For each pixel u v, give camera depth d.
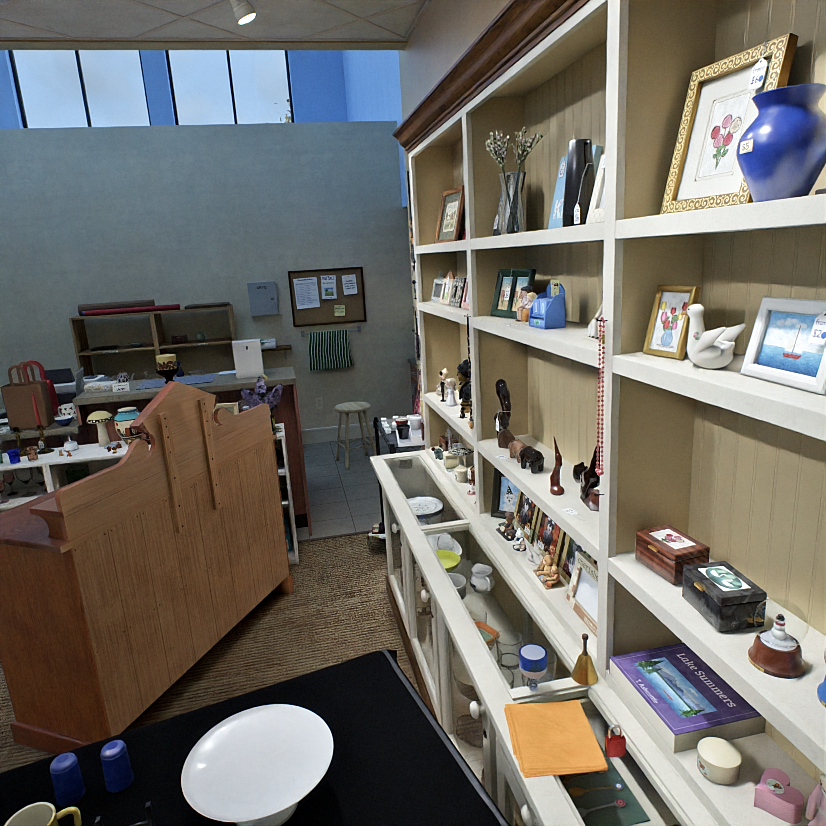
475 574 2.258
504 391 2.109
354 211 5.736
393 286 5.970
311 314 5.863
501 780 1.484
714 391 0.953
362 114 7.505
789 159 0.841
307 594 3.364
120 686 2.272
